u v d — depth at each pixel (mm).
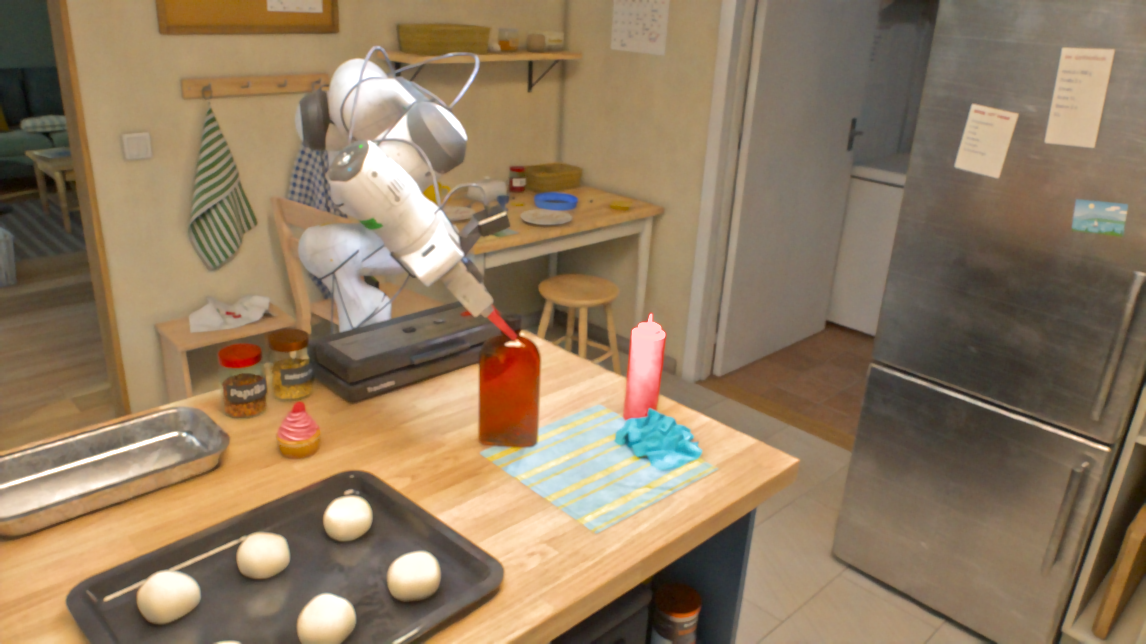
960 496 2153
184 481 1171
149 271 2778
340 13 2974
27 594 944
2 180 6385
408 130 1120
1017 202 1895
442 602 969
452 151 1132
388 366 1429
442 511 1136
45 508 1030
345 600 921
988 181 1931
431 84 3328
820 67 3514
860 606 2344
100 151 2565
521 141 3745
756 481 1244
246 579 988
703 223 3395
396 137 1126
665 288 3638
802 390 3623
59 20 2402
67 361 3536
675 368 3701
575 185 3737
